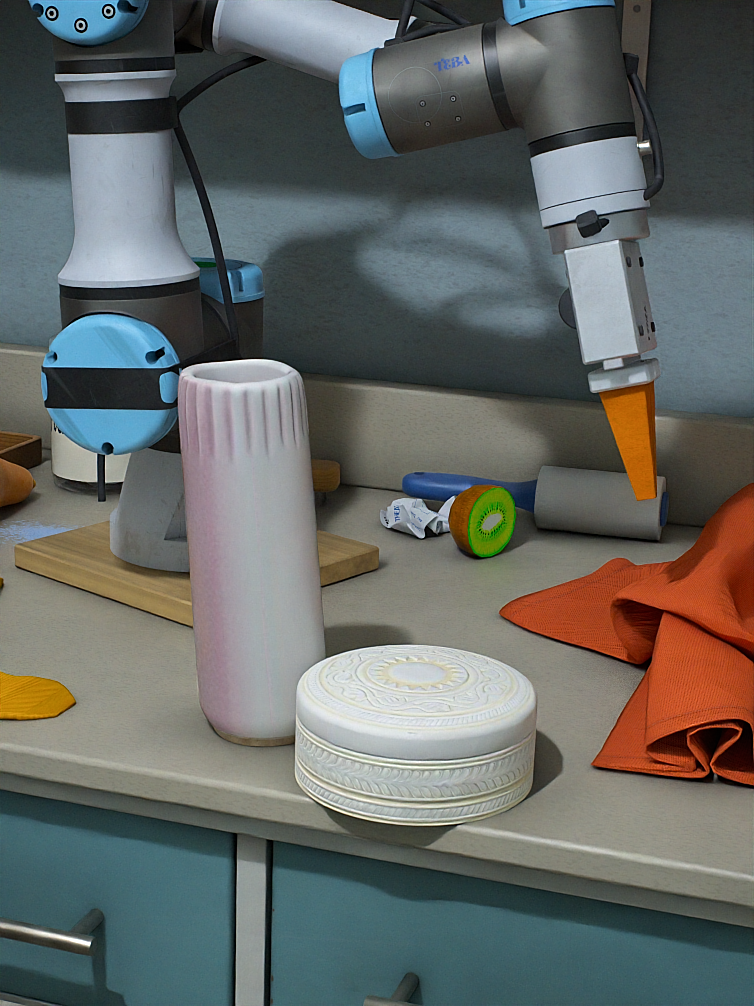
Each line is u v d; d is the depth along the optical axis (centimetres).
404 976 98.6
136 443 112.2
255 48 117.2
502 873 93.9
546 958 95.9
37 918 106.2
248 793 96.3
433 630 121.2
